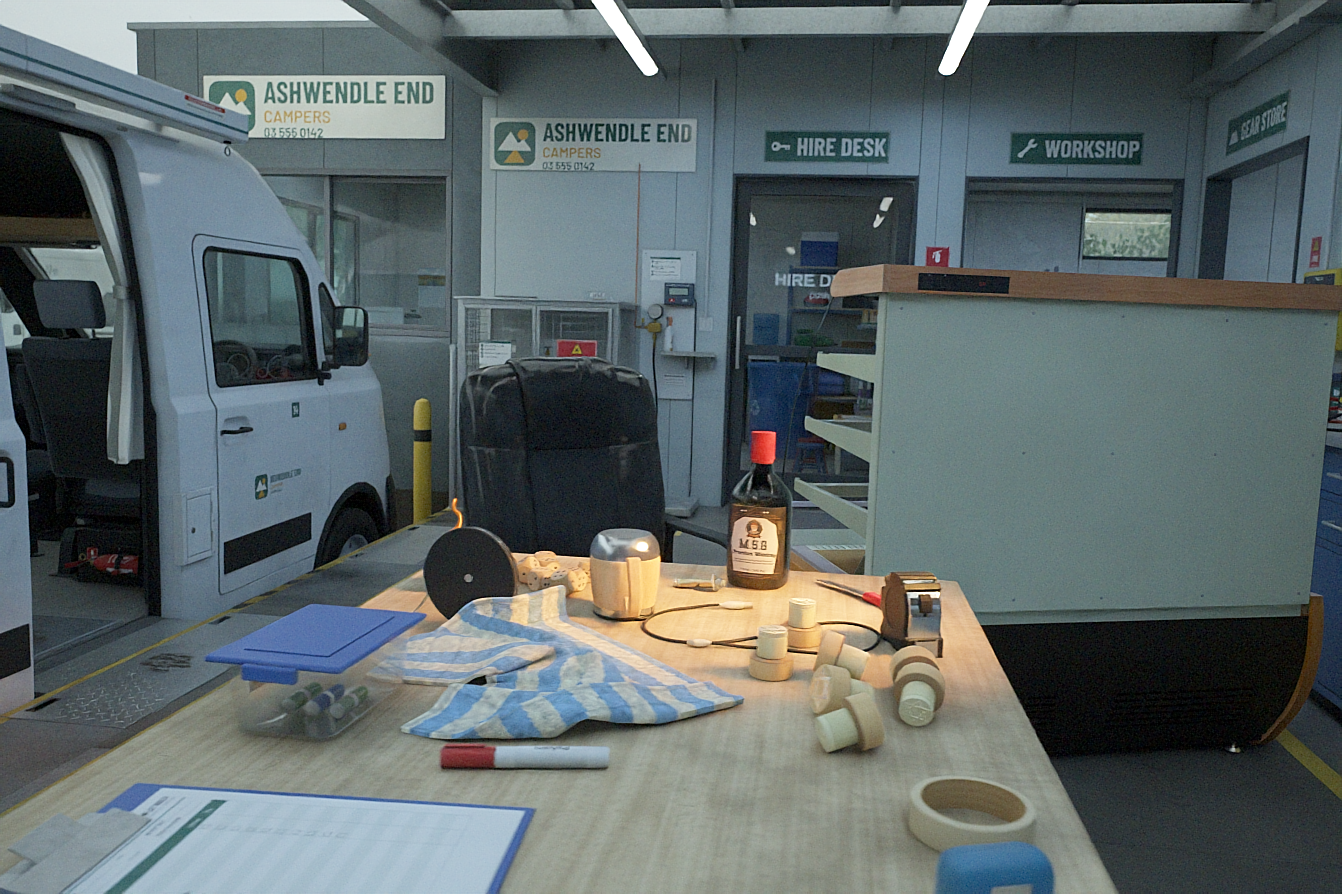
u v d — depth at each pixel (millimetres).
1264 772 2844
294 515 4772
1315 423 2756
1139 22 5313
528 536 2324
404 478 7067
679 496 6813
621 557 1286
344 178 6992
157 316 3849
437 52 5634
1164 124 6161
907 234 6507
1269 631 2810
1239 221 6160
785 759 899
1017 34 5429
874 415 2559
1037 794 846
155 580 3940
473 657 1116
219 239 4250
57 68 3214
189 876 675
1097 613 2713
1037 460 2606
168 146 4006
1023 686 2691
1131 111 6179
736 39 6196
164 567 3954
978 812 811
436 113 6755
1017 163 6296
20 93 3233
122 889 657
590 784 838
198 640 3686
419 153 6811
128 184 3809
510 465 2322
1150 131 6176
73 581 4423
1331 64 4607
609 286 6729
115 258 3825
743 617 1336
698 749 914
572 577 1405
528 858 719
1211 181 6047
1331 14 4502
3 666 2966
